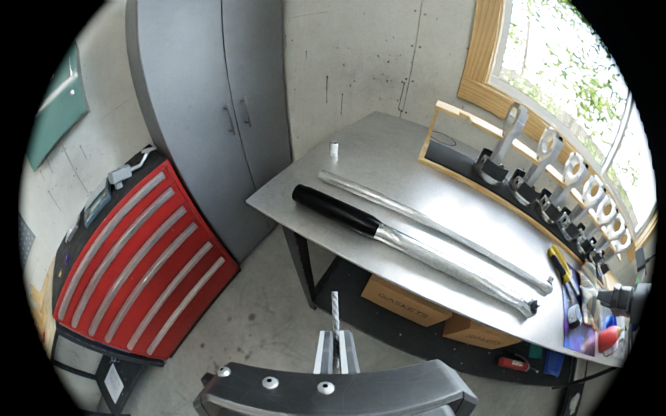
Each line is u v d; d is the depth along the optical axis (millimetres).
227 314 965
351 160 432
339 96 762
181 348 741
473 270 228
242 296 1058
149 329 506
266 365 802
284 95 853
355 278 971
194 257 734
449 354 686
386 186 376
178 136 479
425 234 301
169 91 349
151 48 181
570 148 271
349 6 403
